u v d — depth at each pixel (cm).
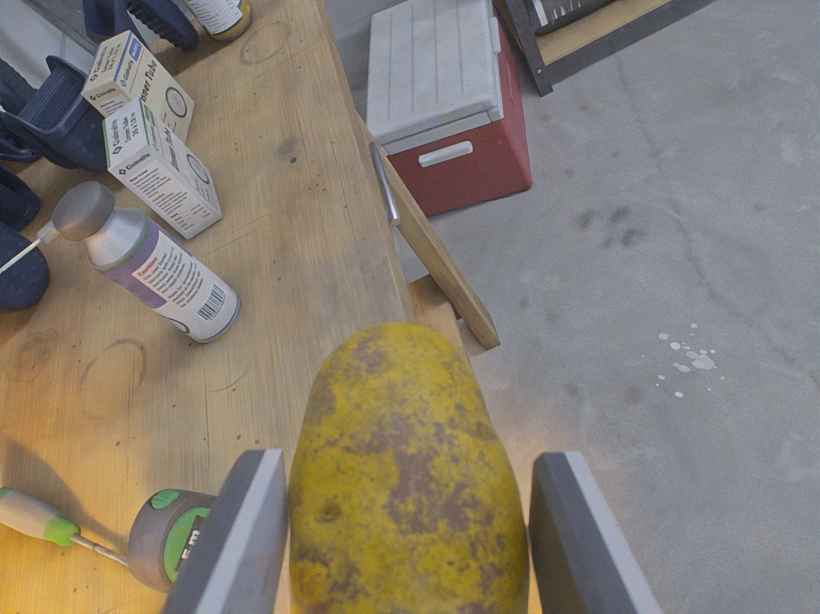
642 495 128.5
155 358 66.1
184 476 57.4
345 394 13.4
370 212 63.8
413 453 12.6
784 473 120.5
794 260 138.6
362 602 11.7
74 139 79.5
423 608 11.6
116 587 54.6
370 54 176.5
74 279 78.5
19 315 79.6
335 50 83.5
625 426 136.2
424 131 159.5
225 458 56.5
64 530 57.1
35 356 74.3
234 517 11.1
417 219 121.3
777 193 147.3
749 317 136.7
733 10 177.7
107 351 69.7
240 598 10.0
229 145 78.9
